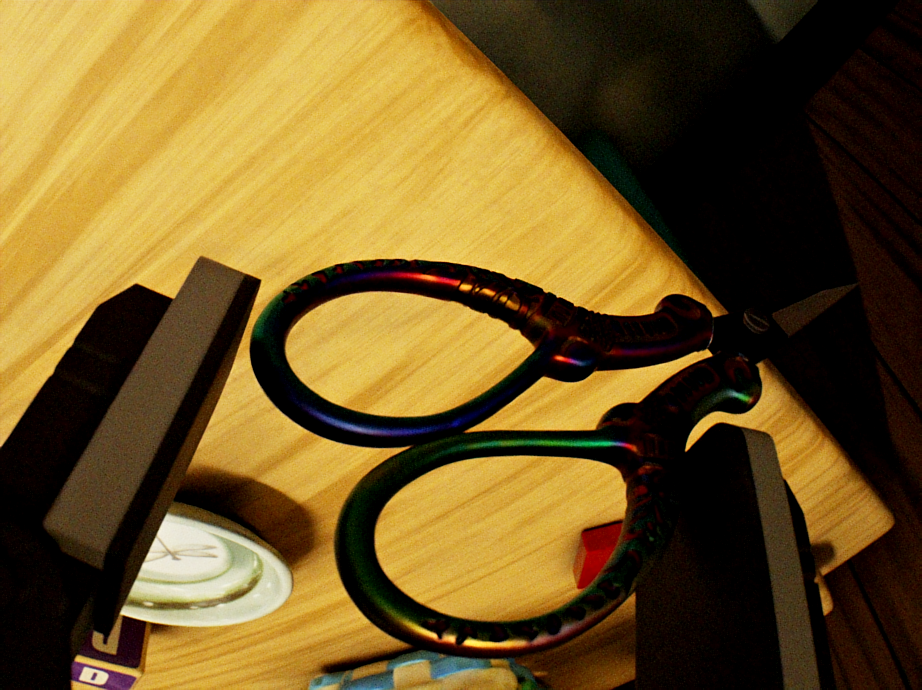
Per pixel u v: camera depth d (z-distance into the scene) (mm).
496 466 229
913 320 399
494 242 189
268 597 235
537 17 712
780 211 585
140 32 167
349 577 57
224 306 69
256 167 181
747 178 647
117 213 186
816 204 553
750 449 66
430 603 274
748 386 87
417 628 53
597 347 90
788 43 703
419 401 214
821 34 665
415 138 177
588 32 717
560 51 726
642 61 729
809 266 520
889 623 262
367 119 175
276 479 231
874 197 500
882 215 482
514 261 192
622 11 708
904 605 262
